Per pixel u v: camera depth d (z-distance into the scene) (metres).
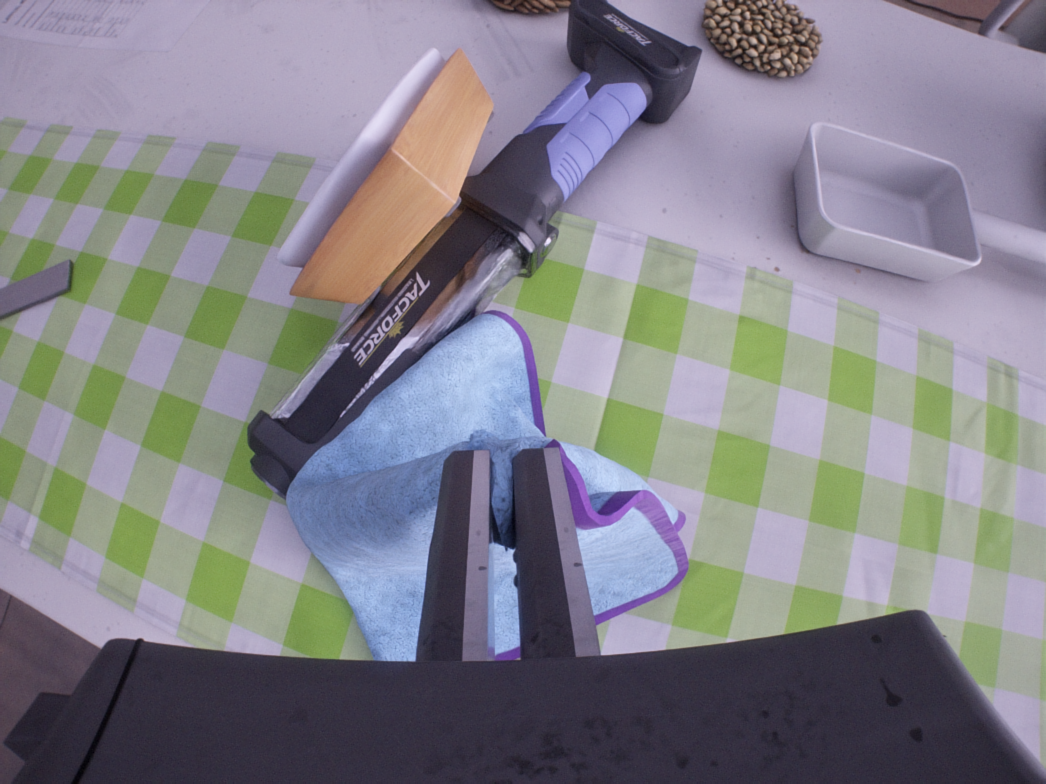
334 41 0.383
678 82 0.317
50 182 0.353
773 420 0.301
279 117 0.362
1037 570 0.274
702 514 0.288
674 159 0.350
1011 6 0.450
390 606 0.271
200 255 0.330
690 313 0.318
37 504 0.286
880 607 0.272
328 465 0.249
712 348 0.313
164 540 0.282
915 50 0.394
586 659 0.052
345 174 0.214
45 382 0.307
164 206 0.341
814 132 0.314
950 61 0.392
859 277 0.328
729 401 0.304
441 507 0.097
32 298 0.318
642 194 0.342
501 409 0.290
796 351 0.312
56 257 0.333
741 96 0.367
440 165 0.223
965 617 0.268
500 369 0.298
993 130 0.371
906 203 0.341
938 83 0.383
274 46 0.384
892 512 0.286
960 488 0.289
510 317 0.288
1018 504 0.285
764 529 0.285
